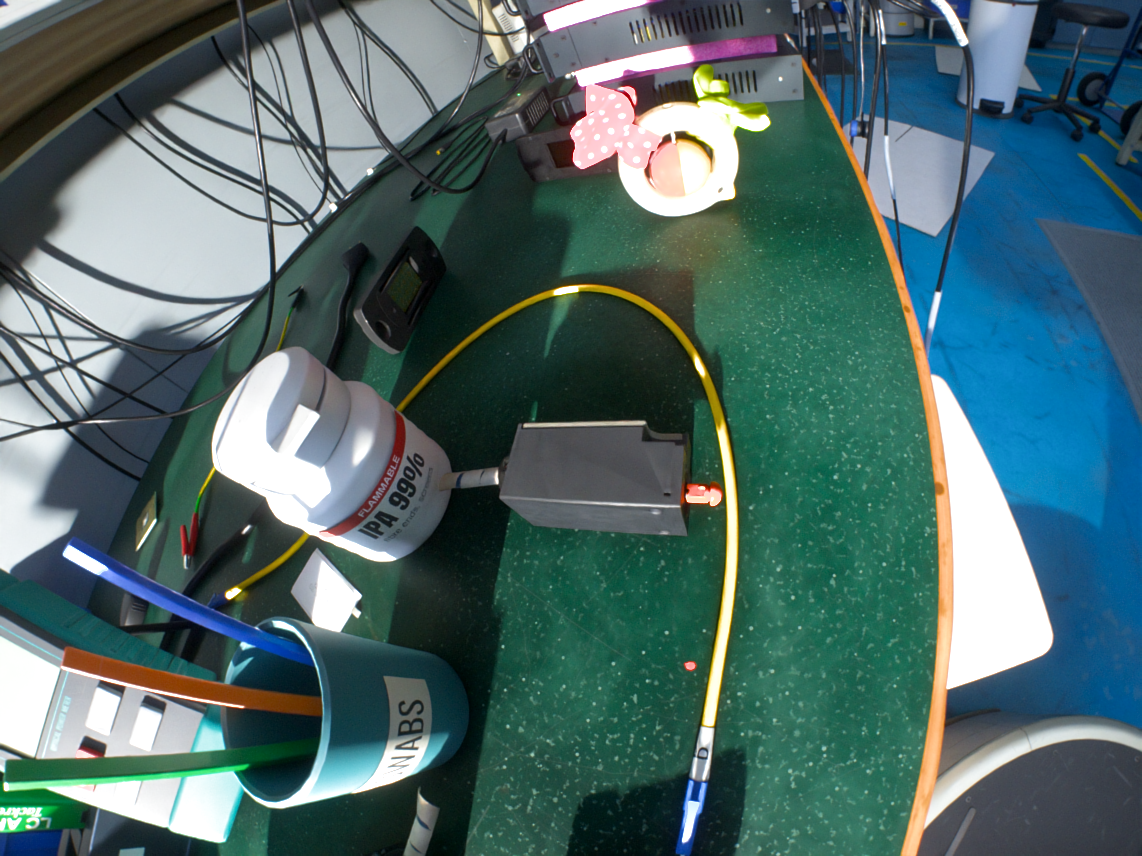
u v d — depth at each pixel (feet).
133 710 0.347
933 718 0.274
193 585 0.749
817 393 0.493
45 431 0.970
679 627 0.420
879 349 0.487
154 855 0.358
